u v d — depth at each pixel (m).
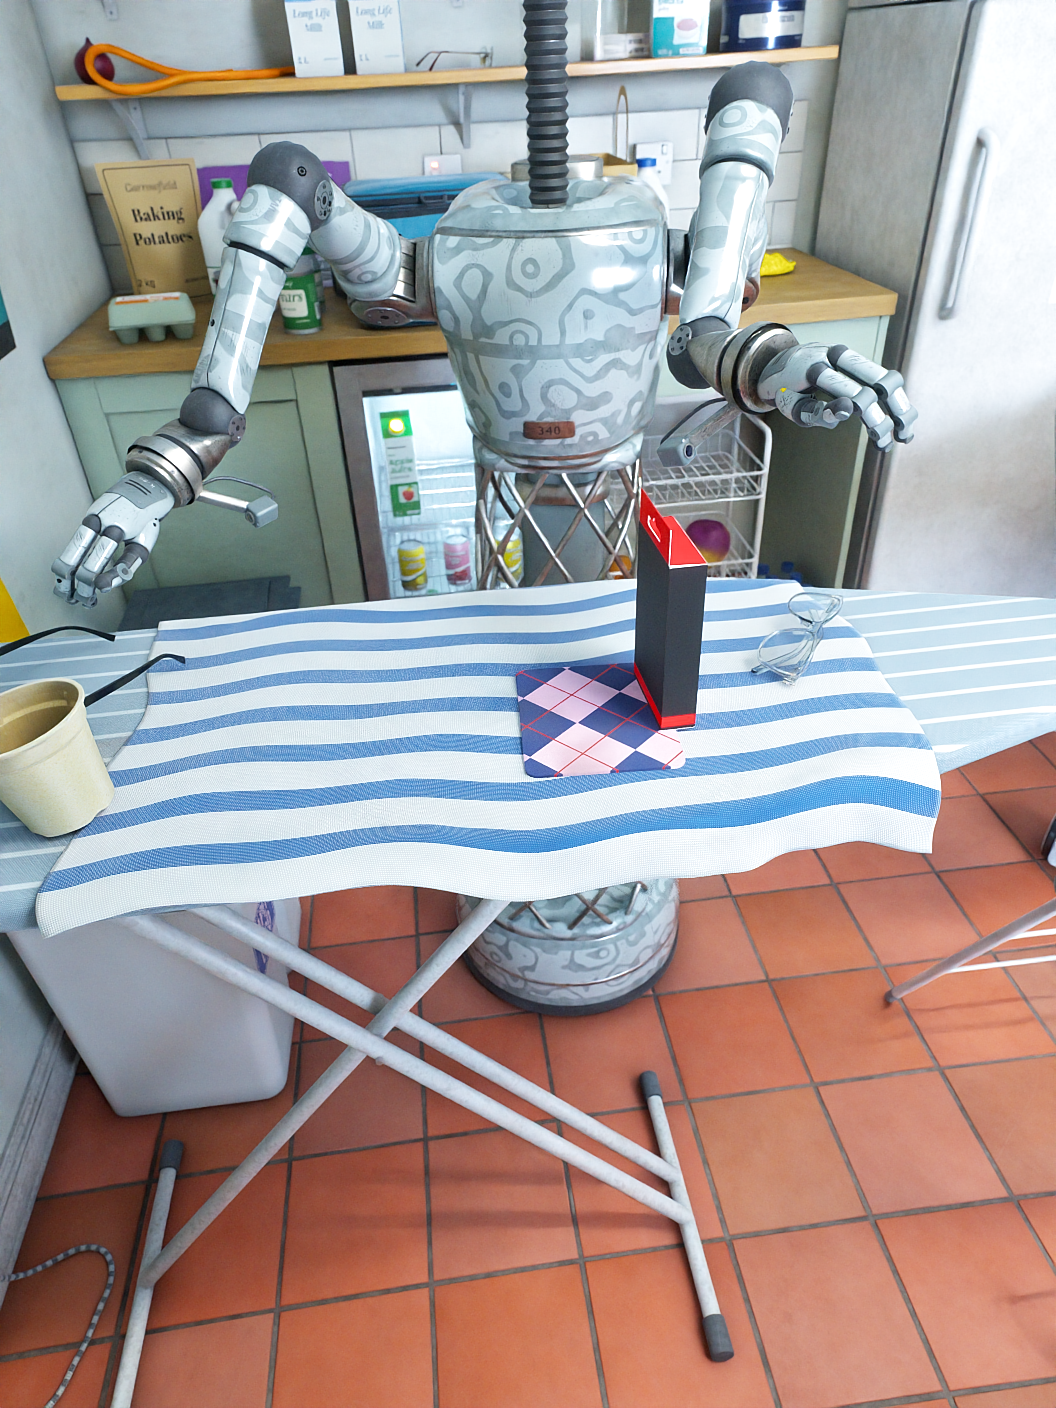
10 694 0.684
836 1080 1.468
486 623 0.909
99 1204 1.360
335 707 0.800
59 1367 1.198
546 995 1.552
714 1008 1.582
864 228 2.091
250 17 2.006
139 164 2.012
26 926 0.635
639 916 1.519
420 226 1.752
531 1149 1.394
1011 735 0.742
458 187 1.738
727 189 0.752
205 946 0.891
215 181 1.872
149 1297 1.238
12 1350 1.216
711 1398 1.136
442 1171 1.373
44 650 0.904
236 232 0.803
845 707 0.768
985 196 1.732
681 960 1.668
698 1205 1.318
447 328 1.048
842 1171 1.349
